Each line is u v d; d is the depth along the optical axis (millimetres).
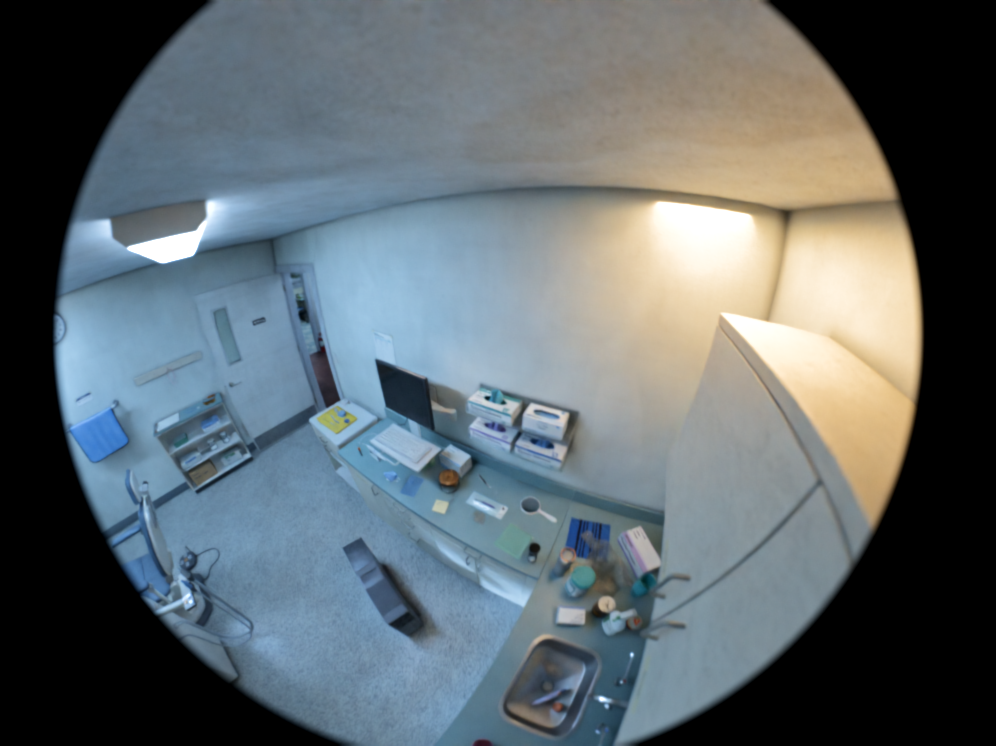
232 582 1029
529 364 1203
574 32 127
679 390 881
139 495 629
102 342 916
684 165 414
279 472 2233
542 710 417
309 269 2007
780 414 199
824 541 72
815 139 133
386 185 757
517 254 1056
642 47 127
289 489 2062
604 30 118
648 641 234
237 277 2139
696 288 749
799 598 64
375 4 90
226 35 63
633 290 871
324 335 2215
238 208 605
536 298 1079
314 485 2174
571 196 869
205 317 1813
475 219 1095
